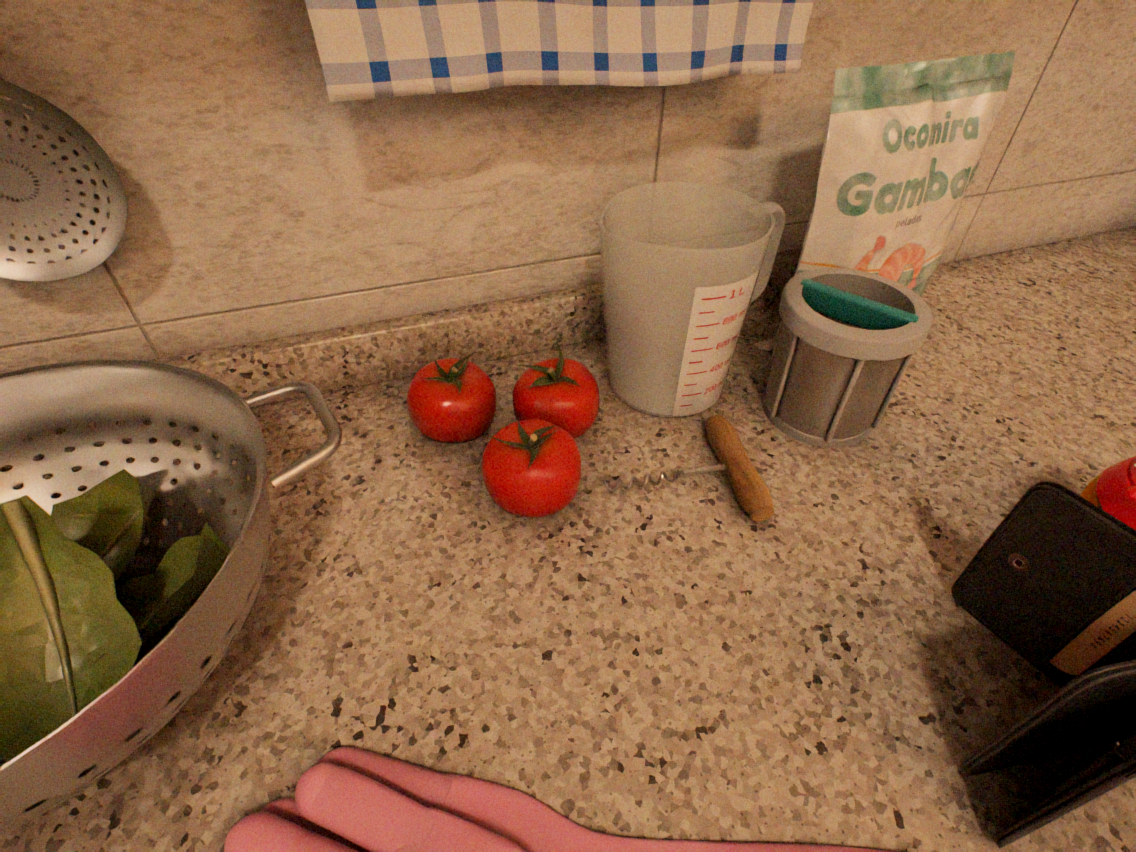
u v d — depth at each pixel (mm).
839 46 473
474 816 266
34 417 335
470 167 433
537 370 439
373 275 459
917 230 485
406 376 507
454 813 266
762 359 537
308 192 406
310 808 261
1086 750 294
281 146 383
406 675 317
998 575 326
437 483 419
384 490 414
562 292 522
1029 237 712
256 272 427
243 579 259
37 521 274
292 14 343
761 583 363
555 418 421
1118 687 230
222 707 304
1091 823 272
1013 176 635
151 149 360
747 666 324
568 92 423
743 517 401
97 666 274
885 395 438
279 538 382
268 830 253
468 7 314
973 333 576
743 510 406
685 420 473
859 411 430
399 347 487
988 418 481
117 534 343
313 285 447
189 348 445
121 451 356
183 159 369
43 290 388
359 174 410
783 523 398
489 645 331
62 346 413
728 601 354
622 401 490
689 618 345
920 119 429
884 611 350
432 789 271
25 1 303
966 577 344
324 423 303
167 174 371
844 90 405
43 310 395
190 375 328
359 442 449
